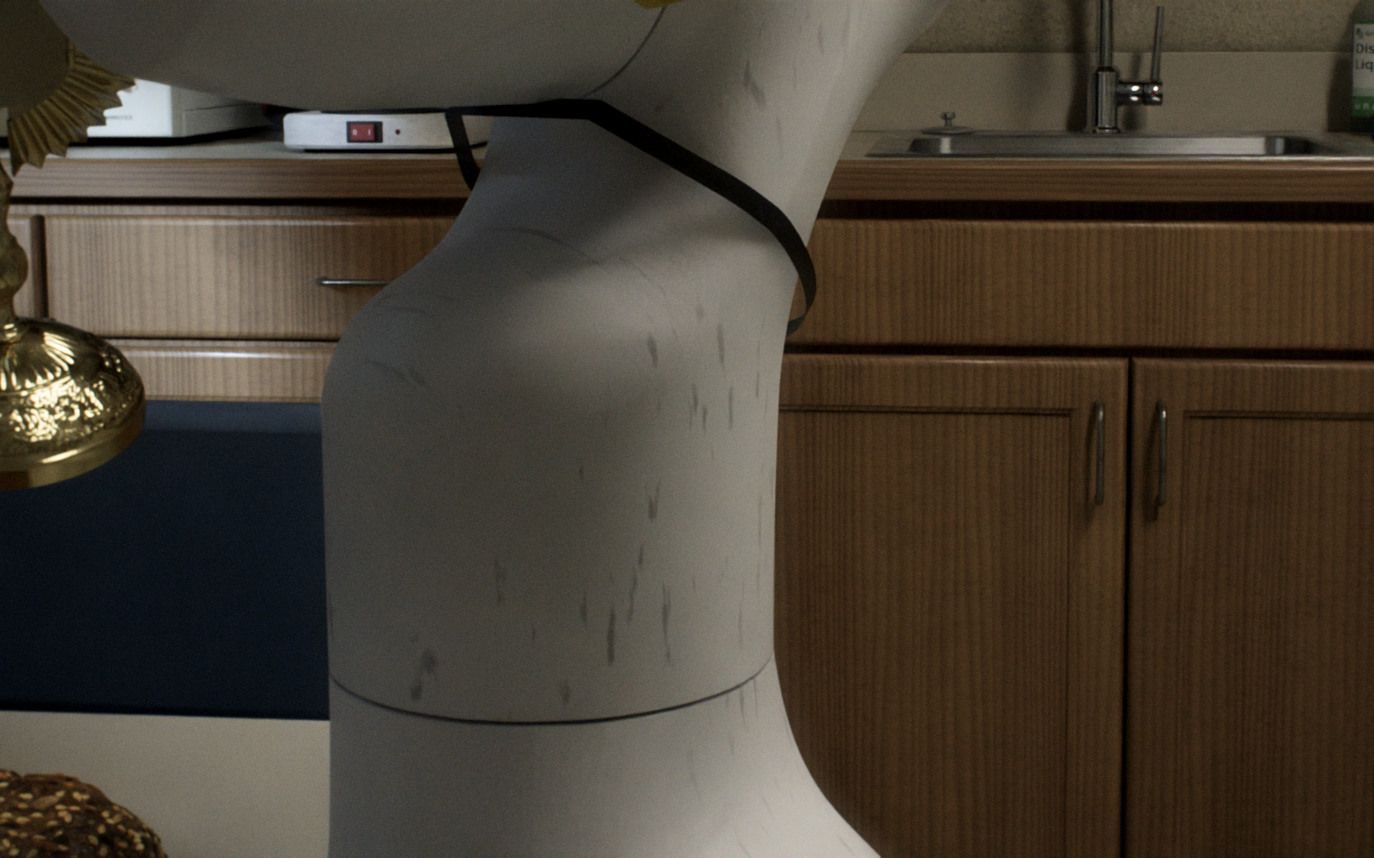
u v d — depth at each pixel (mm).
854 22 494
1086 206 2064
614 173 495
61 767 830
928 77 2622
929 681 2121
